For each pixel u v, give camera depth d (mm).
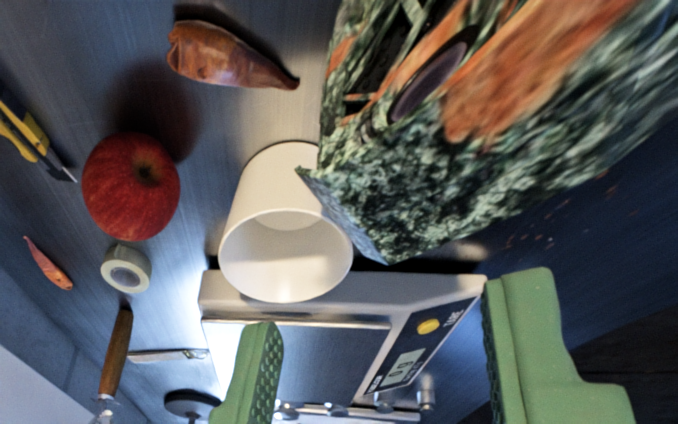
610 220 311
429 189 146
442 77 140
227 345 432
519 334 83
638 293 377
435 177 141
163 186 265
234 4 215
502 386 79
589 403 71
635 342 1878
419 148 133
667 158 282
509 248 330
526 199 149
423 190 147
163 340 587
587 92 125
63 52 246
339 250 298
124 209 263
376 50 173
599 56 120
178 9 220
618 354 1965
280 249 342
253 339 124
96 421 480
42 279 483
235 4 215
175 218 357
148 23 226
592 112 130
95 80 254
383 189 149
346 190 153
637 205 304
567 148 136
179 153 293
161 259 414
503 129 128
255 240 338
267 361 122
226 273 307
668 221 318
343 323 365
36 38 245
